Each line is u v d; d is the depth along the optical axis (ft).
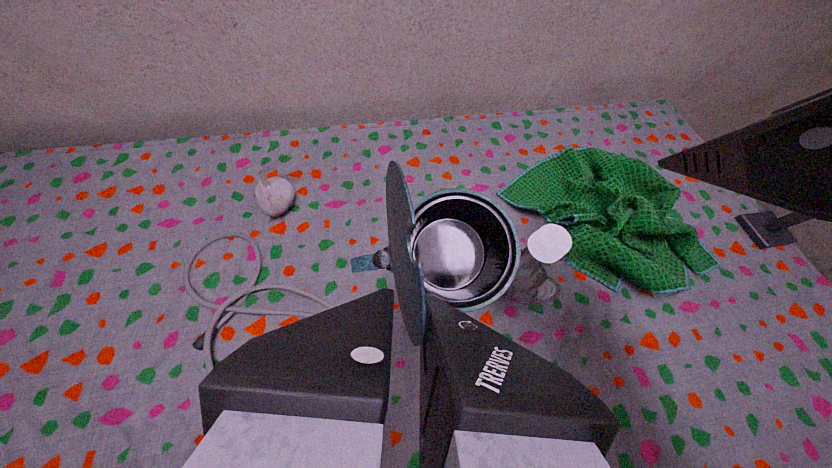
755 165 0.259
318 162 1.458
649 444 0.951
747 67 1.972
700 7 1.498
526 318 1.131
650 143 1.657
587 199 1.404
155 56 1.221
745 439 0.973
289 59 1.339
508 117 1.700
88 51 1.159
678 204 1.450
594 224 1.322
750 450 0.958
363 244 1.249
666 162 0.362
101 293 1.091
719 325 1.159
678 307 1.186
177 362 0.994
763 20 1.647
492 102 1.818
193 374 0.979
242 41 1.233
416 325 0.231
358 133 1.571
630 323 1.144
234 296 1.060
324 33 1.266
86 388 0.943
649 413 0.995
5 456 0.852
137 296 1.093
